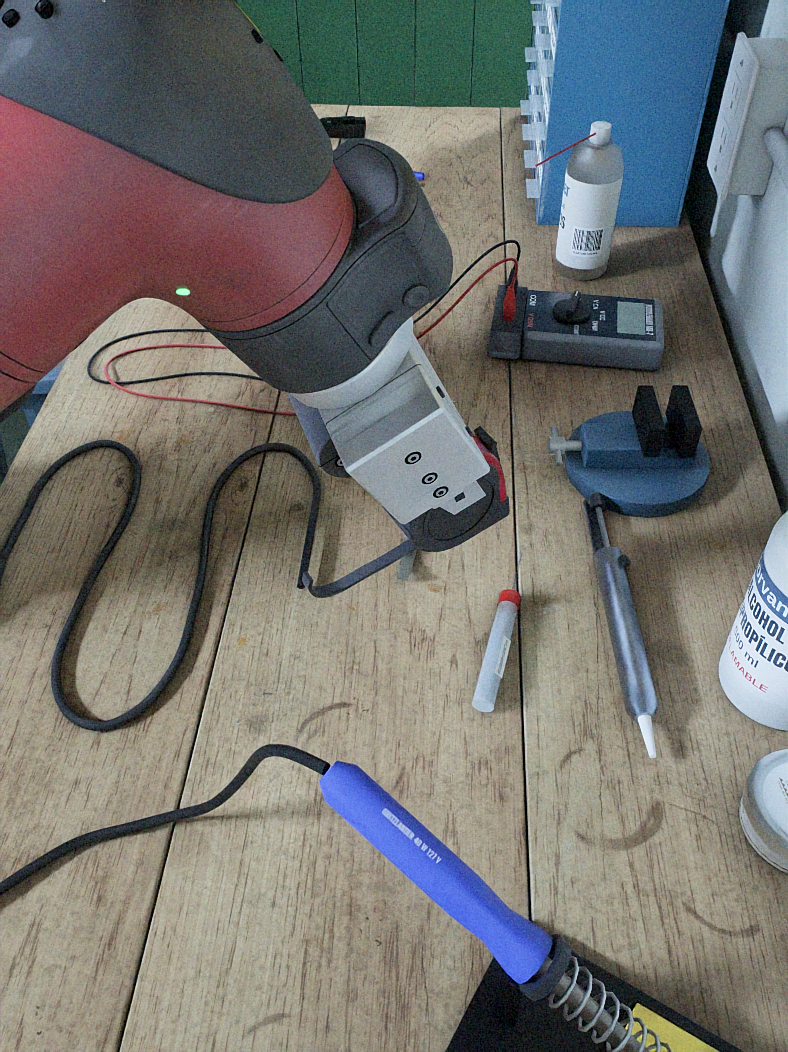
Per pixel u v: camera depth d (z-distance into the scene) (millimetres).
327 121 1156
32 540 680
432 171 1091
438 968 470
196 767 550
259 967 471
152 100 280
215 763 552
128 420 775
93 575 648
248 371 822
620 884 499
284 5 1946
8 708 580
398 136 1158
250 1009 458
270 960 474
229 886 500
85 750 558
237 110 297
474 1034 442
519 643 622
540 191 973
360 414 424
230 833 521
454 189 1059
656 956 474
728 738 561
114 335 862
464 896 394
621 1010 449
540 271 934
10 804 535
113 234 300
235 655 607
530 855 511
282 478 725
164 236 311
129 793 539
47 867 509
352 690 587
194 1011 458
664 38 861
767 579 506
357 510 699
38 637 618
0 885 494
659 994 461
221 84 291
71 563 664
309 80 2053
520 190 1055
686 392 695
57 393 801
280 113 313
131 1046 447
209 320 367
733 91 812
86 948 479
